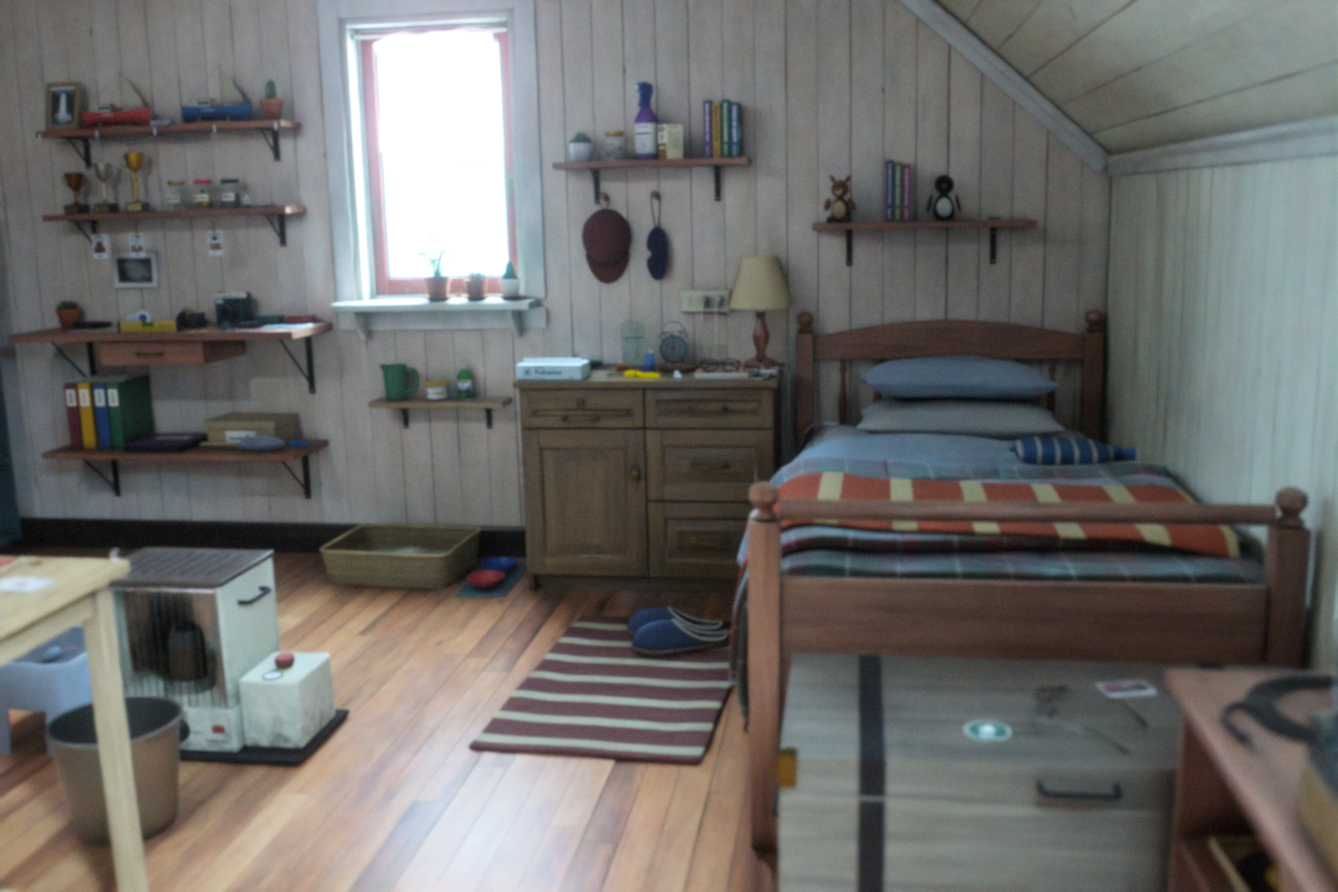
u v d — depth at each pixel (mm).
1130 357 3779
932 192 4154
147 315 4416
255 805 2697
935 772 1831
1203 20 2237
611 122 4264
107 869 2432
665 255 4287
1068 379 4206
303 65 4383
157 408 4721
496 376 4499
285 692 2902
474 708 3211
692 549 4065
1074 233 4112
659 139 4145
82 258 4648
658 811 2639
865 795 1853
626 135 4265
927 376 3856
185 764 2906
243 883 2377
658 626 3552
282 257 4531
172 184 4416
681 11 4159
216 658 2865
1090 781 1799
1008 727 1941
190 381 4680
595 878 2377
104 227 4611
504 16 4247
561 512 4106
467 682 3390
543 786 2766
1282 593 2224
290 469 4541
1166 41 2520
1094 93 3448
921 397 3904
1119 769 1790
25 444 4836
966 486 3003
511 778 2808
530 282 4399
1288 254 2382
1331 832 1161
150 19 4431
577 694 3274
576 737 3004
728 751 2923
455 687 3356
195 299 4613
